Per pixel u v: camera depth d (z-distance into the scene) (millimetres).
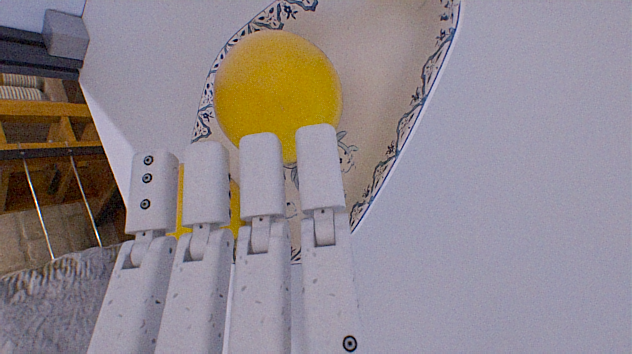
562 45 115
